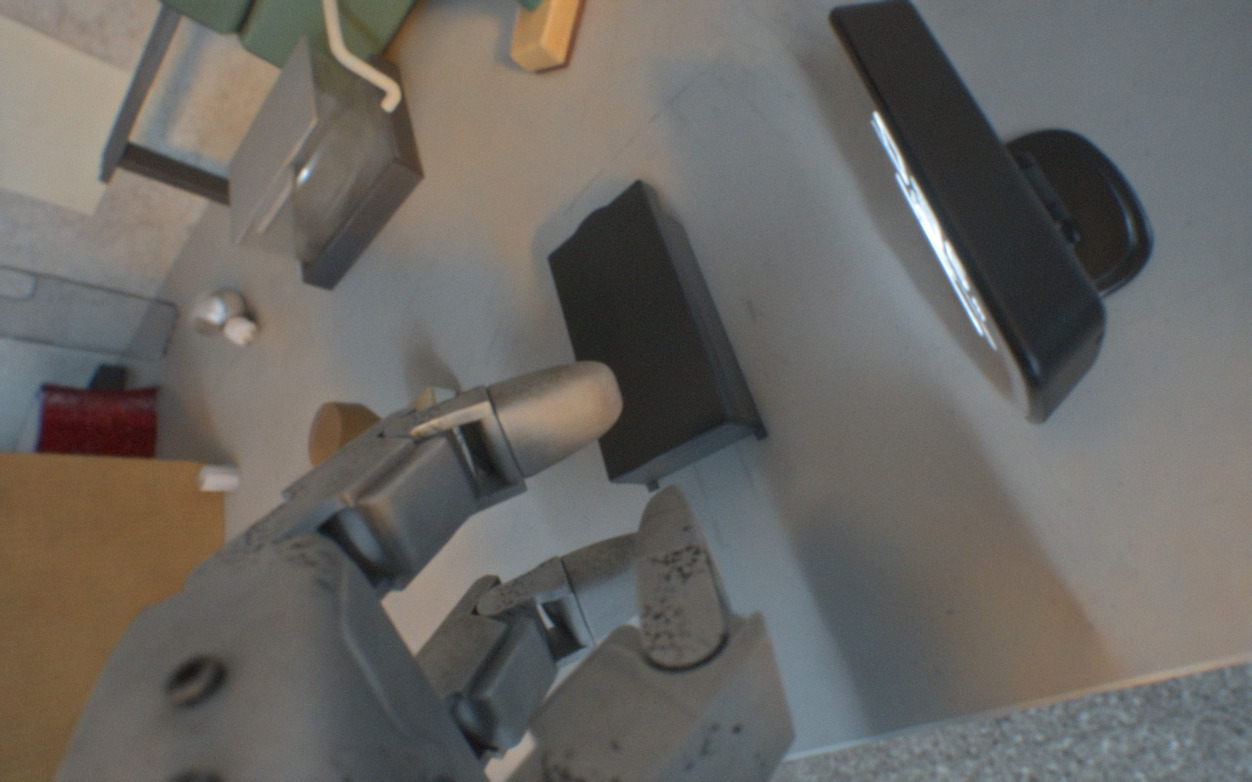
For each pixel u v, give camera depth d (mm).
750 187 226
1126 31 158
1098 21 163
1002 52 177
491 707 135
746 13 240
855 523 183
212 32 556
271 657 75
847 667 178
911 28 131
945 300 176
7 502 416
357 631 86
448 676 139
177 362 683
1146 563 140
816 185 209
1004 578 157
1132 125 154
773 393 207
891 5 135
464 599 163
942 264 169
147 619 87
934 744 913
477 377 316
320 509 111
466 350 326
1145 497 142
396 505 115
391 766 74
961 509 165
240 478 506
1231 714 724
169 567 468
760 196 222
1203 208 143
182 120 616
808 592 188
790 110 220
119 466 475
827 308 199
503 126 338
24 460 433
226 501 519
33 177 614
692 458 216
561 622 175
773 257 215
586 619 160
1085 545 147
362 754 71
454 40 389
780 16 229
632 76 277
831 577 185
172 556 473
